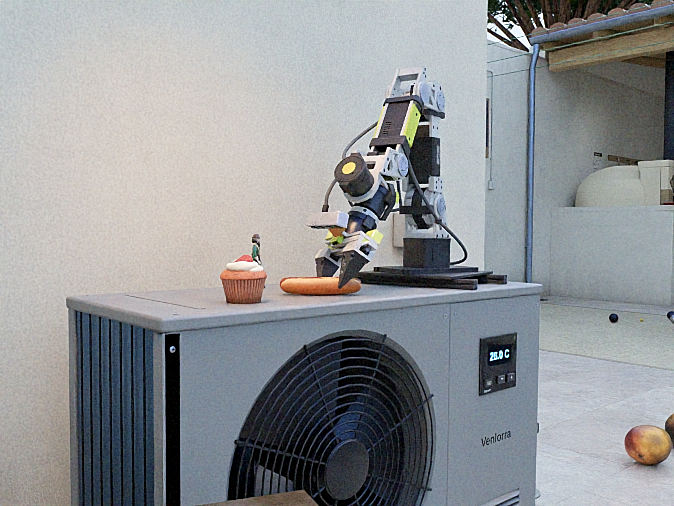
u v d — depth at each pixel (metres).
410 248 1.490
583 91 7.922
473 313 1.353
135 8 1.379
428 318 1.262
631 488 1.918
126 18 1.367
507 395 1.443
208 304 1.058
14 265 1.242
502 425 1.435
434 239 1.462
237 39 1.544
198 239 1.496
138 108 1.391
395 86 1.413
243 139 1.565
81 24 1.307
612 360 3.814
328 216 1.202
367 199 1.231
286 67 1.639
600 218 7.100
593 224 7.161
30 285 1.262
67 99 1.295
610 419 2.623
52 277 1.288
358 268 1.183
